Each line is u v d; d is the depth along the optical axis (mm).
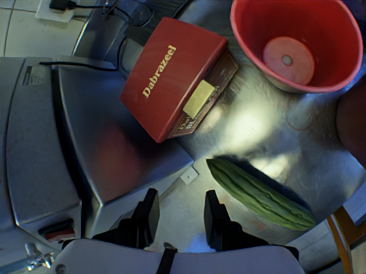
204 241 226
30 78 110
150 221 85
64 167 93
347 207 512
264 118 158
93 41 262
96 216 108
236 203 189
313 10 52
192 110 133
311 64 107
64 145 138
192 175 219
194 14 182
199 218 226
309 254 673
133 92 165
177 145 218
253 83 159
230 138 185
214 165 175
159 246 301
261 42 126
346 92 79
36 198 58
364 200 399
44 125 99
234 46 162
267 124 157
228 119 184
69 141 119
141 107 160
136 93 162
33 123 89
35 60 134
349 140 70
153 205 97
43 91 119
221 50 109
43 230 60
